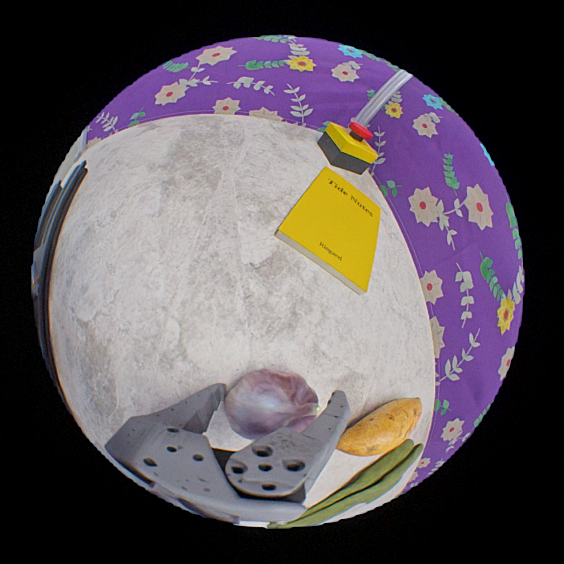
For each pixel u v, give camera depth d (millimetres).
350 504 66
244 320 140
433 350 208
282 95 213
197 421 69
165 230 140
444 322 195
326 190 209
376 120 236
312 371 143
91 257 106
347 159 244
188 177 165
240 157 198
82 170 95
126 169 142
